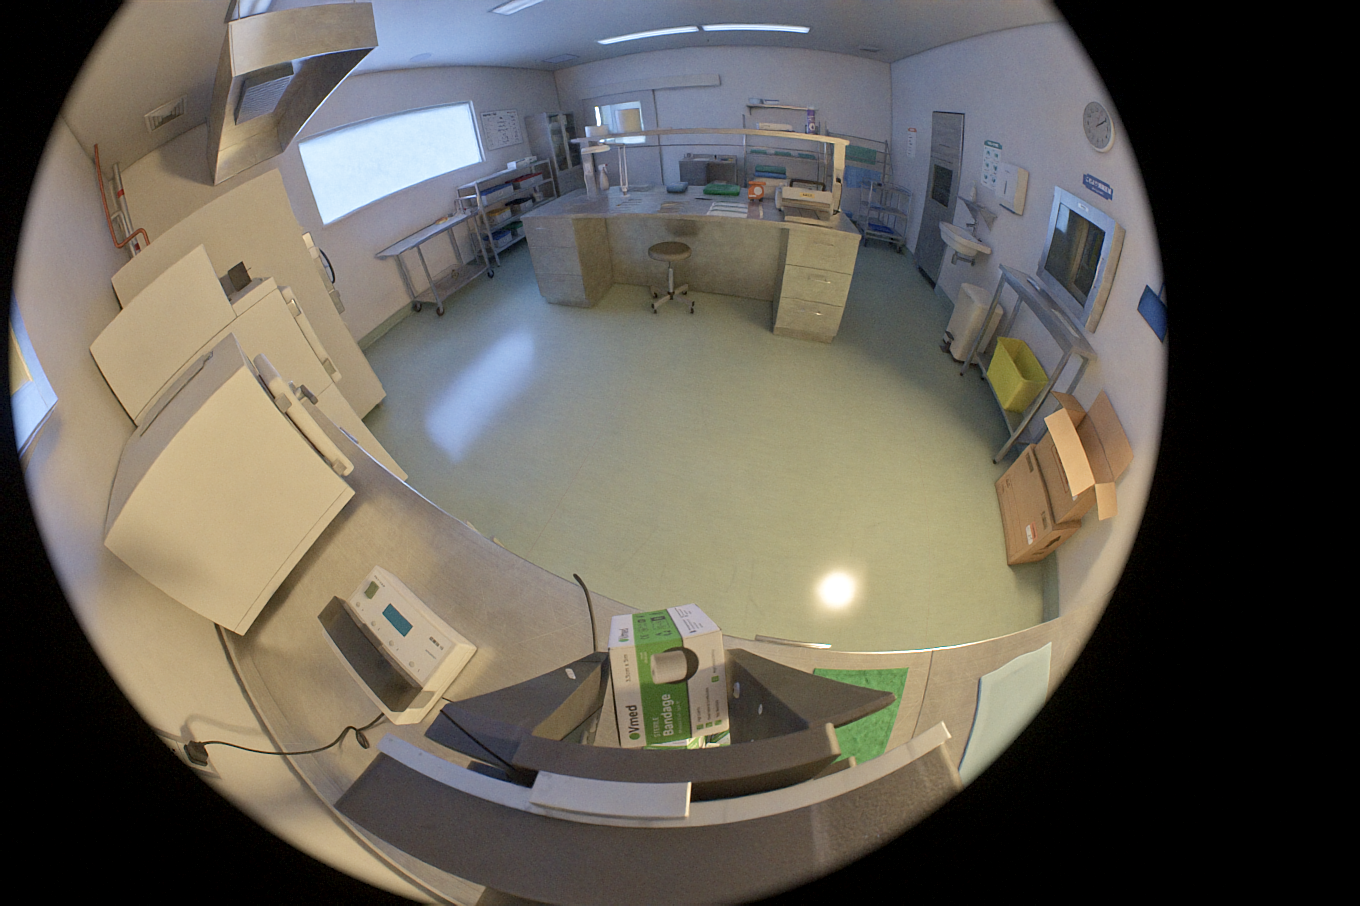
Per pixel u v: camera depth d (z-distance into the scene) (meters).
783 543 1.080
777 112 3.617
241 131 1.153
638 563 1.161
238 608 0.269
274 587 0.370
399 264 3.065
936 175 1.990
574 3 1.860
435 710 0.262
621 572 1.140
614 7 2.027
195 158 0.988
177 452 0.236
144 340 0.385
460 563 0.489
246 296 0.758
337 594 0.414
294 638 0.308
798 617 0.812
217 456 0.313
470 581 0.460
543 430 1.828
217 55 0.467
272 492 0.414
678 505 1.343
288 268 1.395
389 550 0.507
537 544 1.287
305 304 1.541
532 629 0.389
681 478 1.452
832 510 1.120
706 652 0.081
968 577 0.540
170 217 0.948
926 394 1.410
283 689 0.201
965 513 0.775
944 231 1.592
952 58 0.892
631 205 2.238
